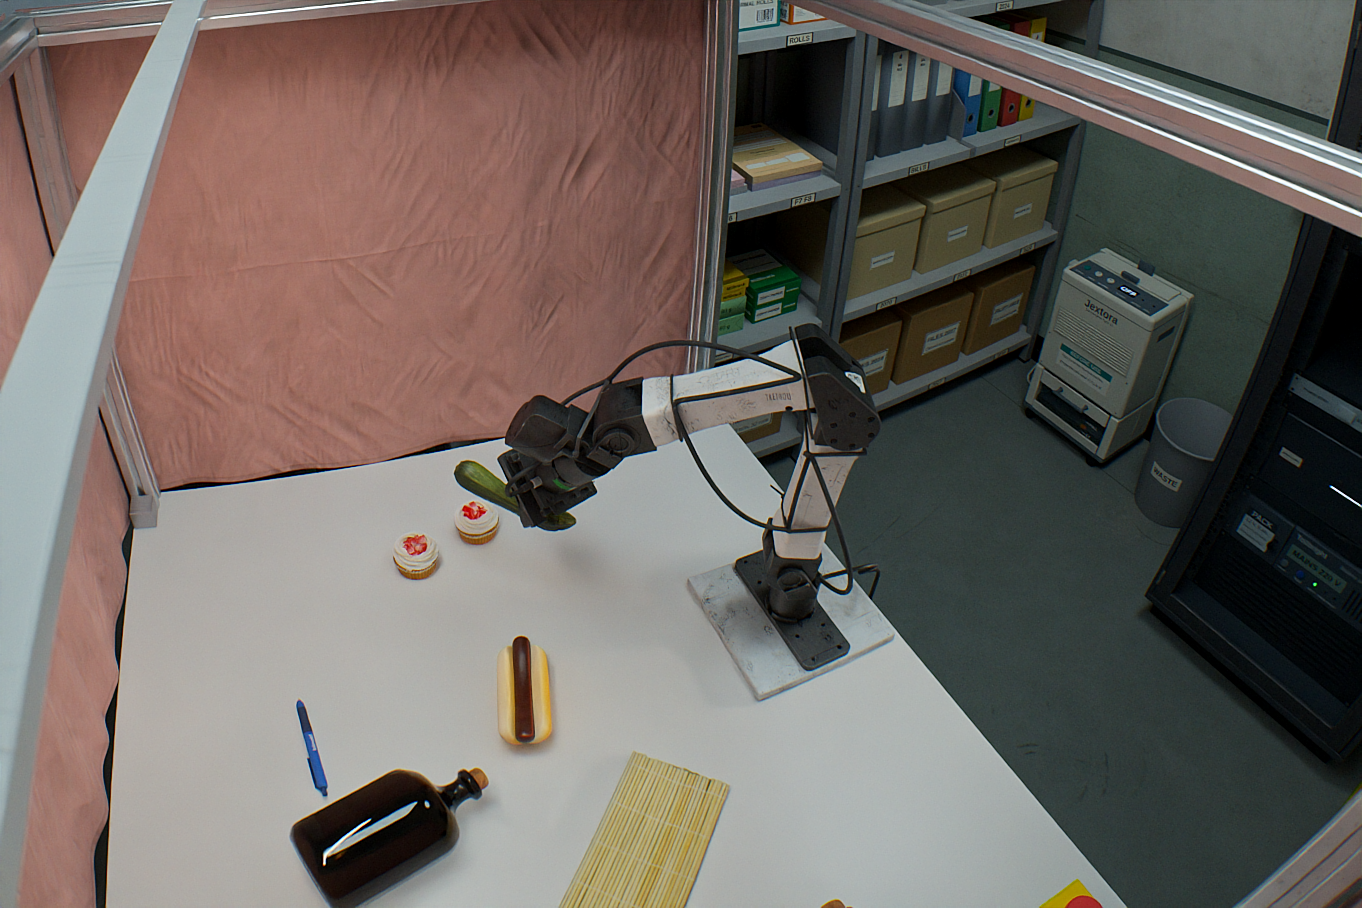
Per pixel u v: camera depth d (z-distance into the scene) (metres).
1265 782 0.847
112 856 0.564
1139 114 0.520
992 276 2.307
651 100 1.220
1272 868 0.693
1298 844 0.709
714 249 1.265
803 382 0.738
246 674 0.827
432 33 1.106
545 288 1.243
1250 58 1.634
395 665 0.852
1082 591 1.468
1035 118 2.168
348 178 1.114
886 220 2.039
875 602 1.602
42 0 1.744
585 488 0.922
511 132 1.162
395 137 1.122
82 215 0.392
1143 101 0.508
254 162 1.081
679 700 0.778
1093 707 1.163
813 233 2.187
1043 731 1.150
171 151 1.045
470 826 0.635
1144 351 1.717
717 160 1.215
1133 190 2.017
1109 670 1.236
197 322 1.105
